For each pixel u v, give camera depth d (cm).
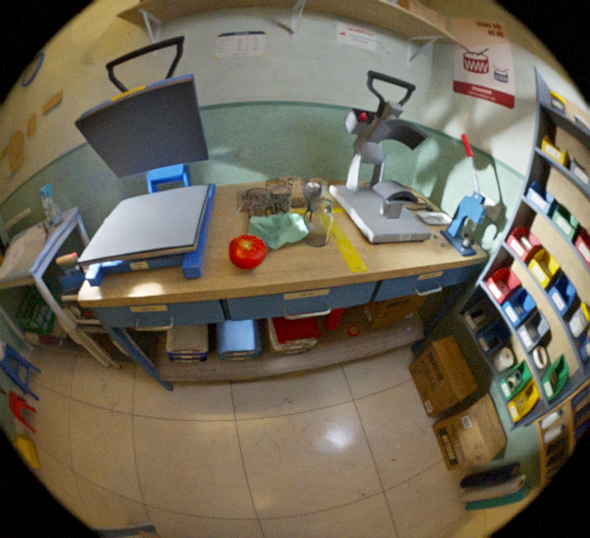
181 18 37.3
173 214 59.3
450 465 59.4
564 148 19.6
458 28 31.3
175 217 58.0
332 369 117.3
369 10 38.3
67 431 48.7
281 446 83.1
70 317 79.1
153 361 109.2
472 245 77.6
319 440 86.1
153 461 62.8
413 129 57.5
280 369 99.4
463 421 63.5
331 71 74.4
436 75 70.3
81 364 91.5
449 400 77.0
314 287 60.0
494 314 71.4
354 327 117.2
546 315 41.7
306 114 88.8
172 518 36.0
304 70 72.9
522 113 33.7
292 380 111.7
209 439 81.3
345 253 66.1
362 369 117.2
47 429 36.7
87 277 45.4
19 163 37.4
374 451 79.4
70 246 96.1
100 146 43.5
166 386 93.4
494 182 64.6
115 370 97.7
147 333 111.4
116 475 44.9
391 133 60.8
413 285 71.2
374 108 89.8
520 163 46.9
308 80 76.8
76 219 81.4
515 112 37.3
